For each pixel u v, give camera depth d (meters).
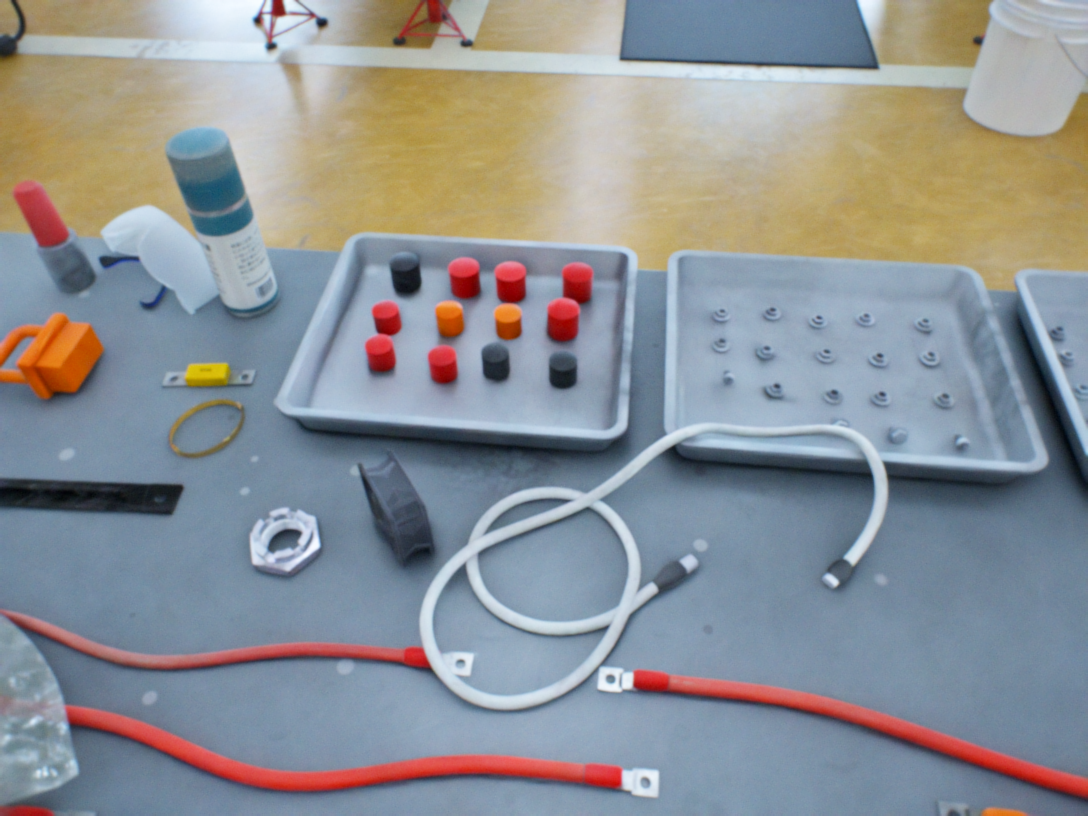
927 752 0.498
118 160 2.326
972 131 2.338
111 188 2.233
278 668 0.542
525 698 0.517
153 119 2.475
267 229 2.095
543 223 2.088
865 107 2.438
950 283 0.752
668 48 2.700
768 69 2.603
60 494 0.634
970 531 0.601
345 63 2.687
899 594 0.569
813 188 2.167
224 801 0.487
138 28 2.899
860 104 2.451
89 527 0.619
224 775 0.491
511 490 0.634
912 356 0.718
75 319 0.776
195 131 0.678
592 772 0.483
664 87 2.543
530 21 2.873
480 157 2.299
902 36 2.740
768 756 0.498
